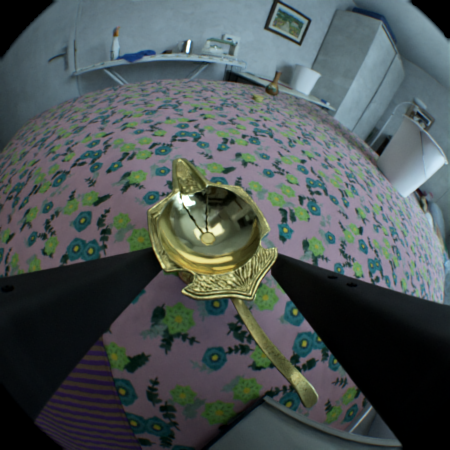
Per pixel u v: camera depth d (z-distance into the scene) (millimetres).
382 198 340
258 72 1231
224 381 93
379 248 221
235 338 117
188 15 554
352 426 50
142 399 68
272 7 582
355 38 643
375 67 837
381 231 251
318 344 122
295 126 427
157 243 80
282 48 1025
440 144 942
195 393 83
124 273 51
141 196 172
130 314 107
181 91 425
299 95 1012
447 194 1050
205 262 93
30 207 117
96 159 189
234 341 115
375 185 371
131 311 109
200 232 110
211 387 88
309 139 392
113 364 78
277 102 575
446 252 760
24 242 94
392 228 274
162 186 187
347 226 227
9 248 78
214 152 247
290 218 204
